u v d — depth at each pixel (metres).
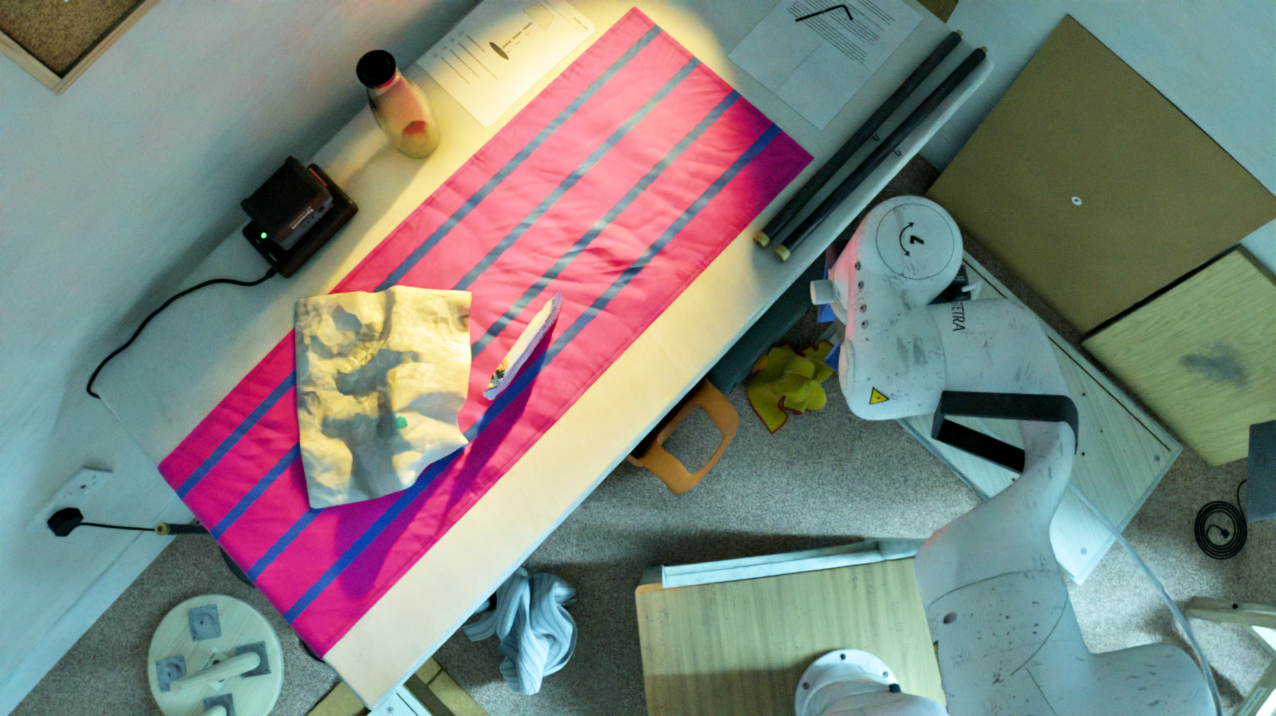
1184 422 1.785
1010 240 1.840
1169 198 1.433
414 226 1.209
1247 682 1.724
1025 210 1.738
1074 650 0.469
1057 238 1.723
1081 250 1.694
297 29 1.076
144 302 1.223
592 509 1.836
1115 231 1.587
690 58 1.251
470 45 1.262
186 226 1.181
